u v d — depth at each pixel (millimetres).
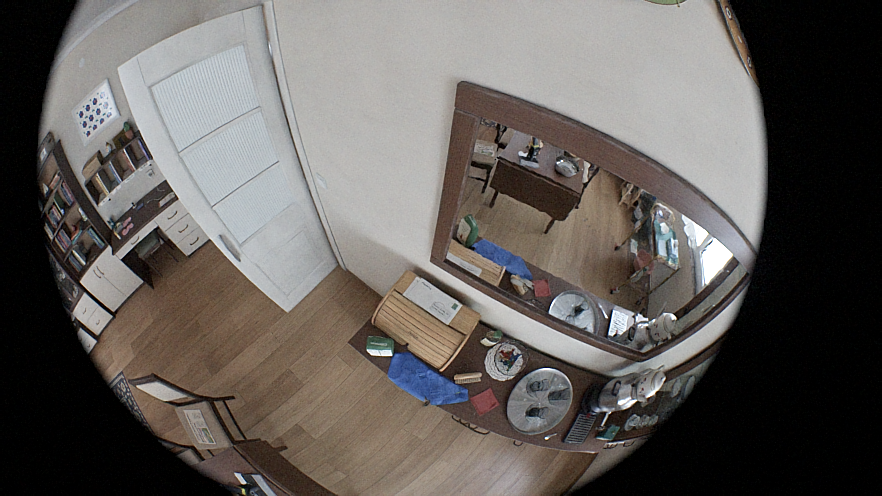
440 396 735
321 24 651
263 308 1725
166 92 603
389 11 497
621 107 306
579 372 703
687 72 178
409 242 1020
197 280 1791
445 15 429
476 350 902
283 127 1150
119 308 1093
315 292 1908
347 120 829
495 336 812
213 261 2001
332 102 829
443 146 624
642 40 222
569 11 286
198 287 1735
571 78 347
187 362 1096
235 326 1536
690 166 231
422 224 881
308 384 1278
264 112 1026
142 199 1606
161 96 589
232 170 996
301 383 1274
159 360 948
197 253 2035
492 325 994
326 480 583
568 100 370
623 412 374
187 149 757
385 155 798
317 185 1357
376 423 1082
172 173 717
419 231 920
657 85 237
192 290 1690
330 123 910
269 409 1031
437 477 669
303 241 1611
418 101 596
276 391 1175
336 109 836
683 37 155
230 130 920
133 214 1436
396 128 698
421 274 1130
